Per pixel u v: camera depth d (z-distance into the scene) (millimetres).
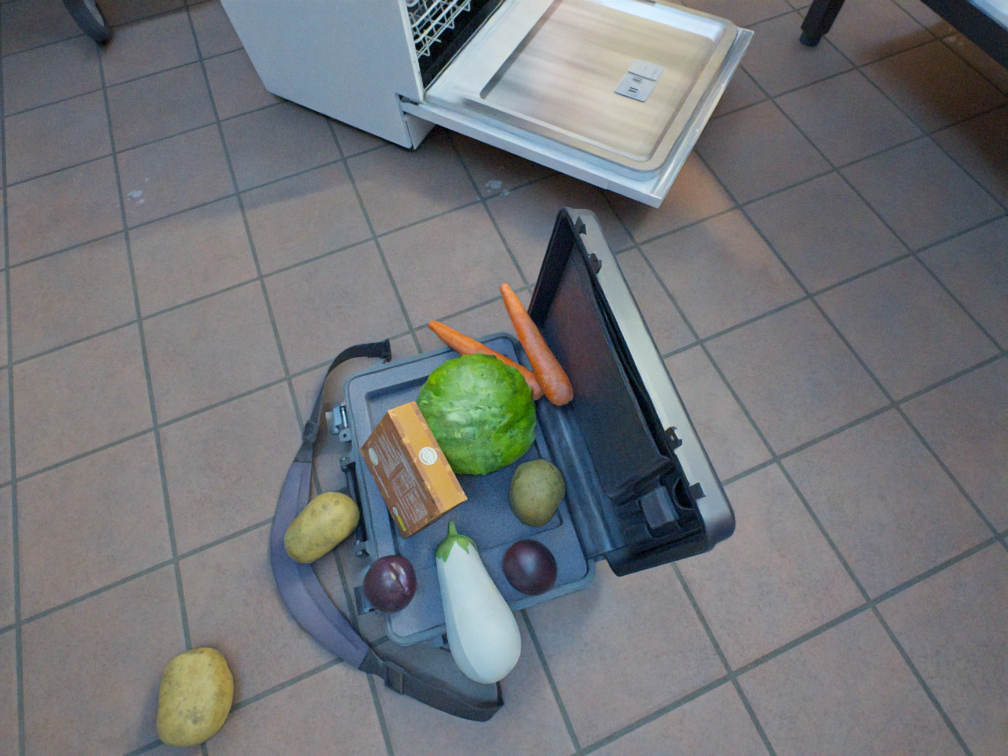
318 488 742
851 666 632
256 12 880
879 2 1135
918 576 670
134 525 729
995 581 665
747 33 921
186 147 1025
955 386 773
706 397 779
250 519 728
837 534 694
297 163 998
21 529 732
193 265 908
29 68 1136
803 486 721
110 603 689
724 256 880
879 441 743
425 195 956
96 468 765
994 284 841
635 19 938
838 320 824
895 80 1037
